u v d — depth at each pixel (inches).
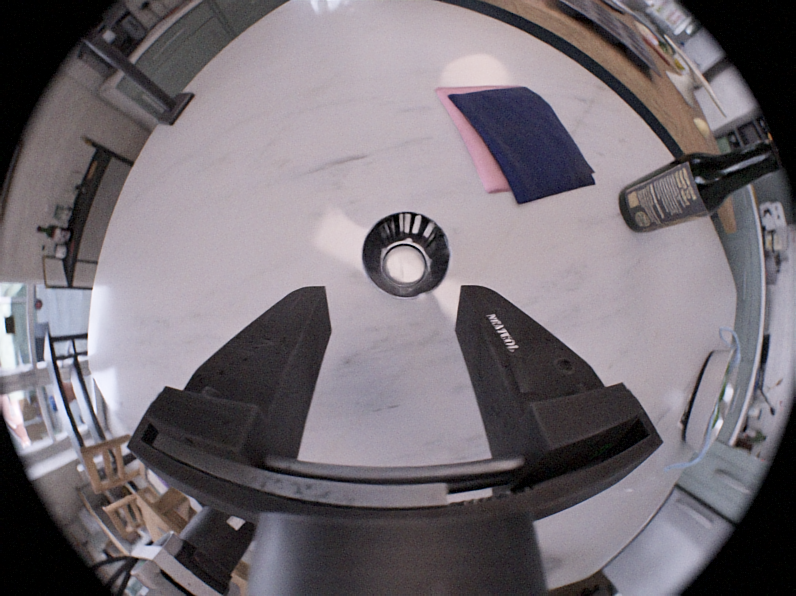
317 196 7.86
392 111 7.86
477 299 4.02
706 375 6.70
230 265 7.87
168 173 7.93
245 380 2.42
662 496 7.56
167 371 7.88
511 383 2.45
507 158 7.23
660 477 7.61
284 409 2.43
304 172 7.87
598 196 7.78
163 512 14.80
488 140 7.28
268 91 7.91
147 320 7.90
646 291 7.74
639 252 7.76
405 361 7.81
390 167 7.84
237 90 7.93
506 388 2.44
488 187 7.57
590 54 7.12
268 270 7.86
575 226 7.79
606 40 5.79
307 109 7.88
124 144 25.00
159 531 12.19
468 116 7.34
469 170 7.83
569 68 7.82
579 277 7.78
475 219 7.82
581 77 7.81
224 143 7.91
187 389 2.15
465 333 4.15
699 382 7.19
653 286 7.74
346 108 7.87
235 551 4.87
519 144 7.48
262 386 2.37
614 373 7.74
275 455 2.01
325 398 7.82
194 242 7.89
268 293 7.85
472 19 7.87
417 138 7.84
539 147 7.47
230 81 7.94
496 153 7.31
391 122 7.85
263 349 2.90
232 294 7.86
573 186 7.62
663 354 7.71
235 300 7.86
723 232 20.97
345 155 7.86
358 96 7.87
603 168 7.79
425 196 7.83
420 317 7.82
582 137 7.80
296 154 7.87
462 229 7.82
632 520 7.60
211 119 7.93
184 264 7.89
